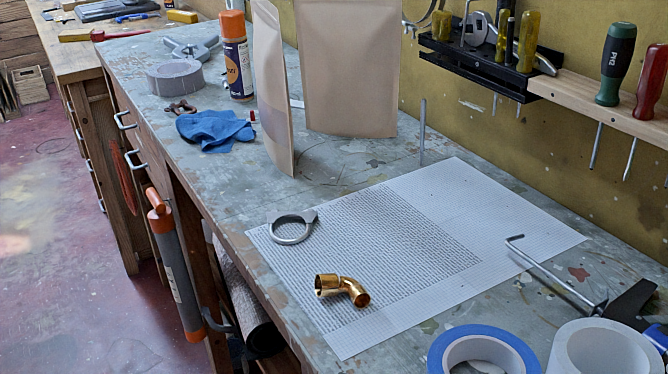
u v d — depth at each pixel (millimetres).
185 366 1868
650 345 542
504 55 856
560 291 725
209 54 1548
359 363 643
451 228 849
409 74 1151
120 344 1963
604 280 738
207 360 1886
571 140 836
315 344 670
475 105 1002
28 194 2846
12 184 2943
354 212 897
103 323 2053
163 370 1858
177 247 1300
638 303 660
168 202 1279
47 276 2294
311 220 854
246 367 1761
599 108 694
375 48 1009
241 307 1212
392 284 751
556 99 749
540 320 685
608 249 791
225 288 1390
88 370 1870
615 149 773
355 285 718
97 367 1880
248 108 1261
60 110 3748
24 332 2031
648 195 749
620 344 564
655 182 734
